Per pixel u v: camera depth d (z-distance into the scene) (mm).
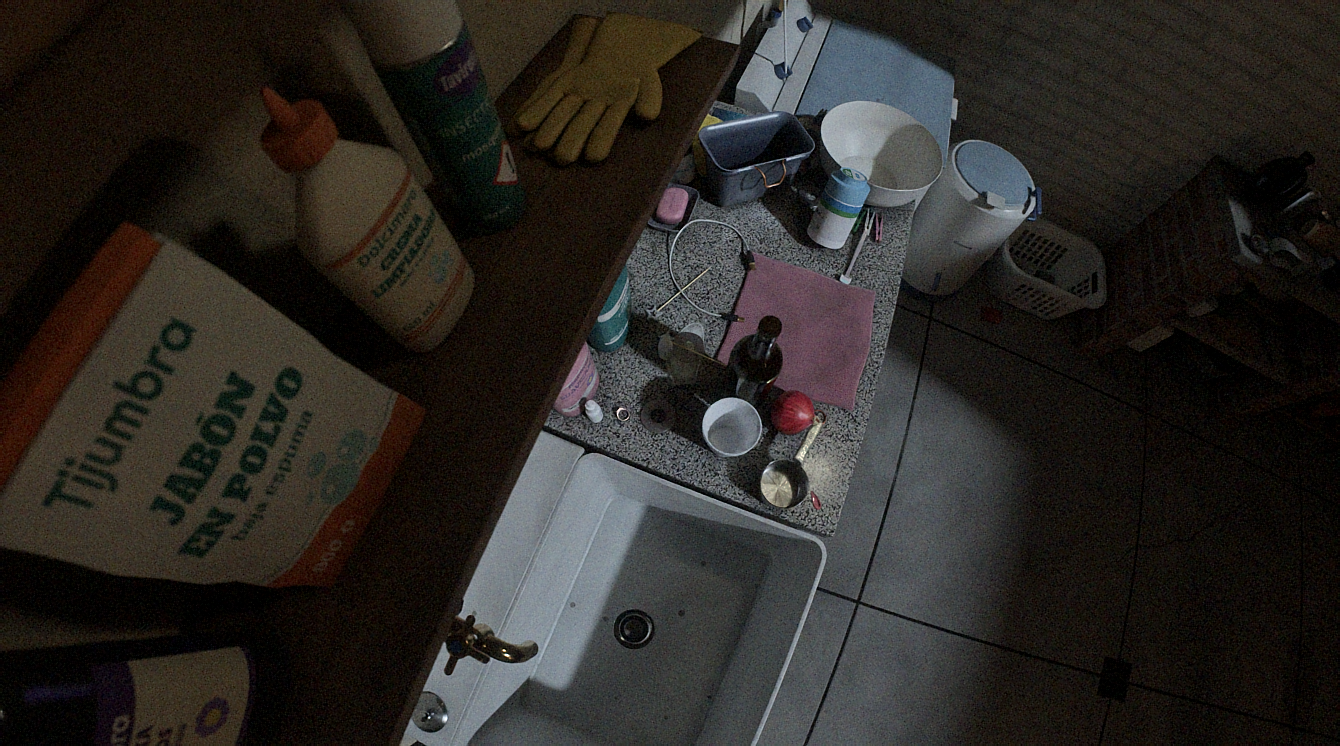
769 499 816
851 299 942
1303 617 1345
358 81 297
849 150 1071
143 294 139
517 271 375
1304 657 1285
